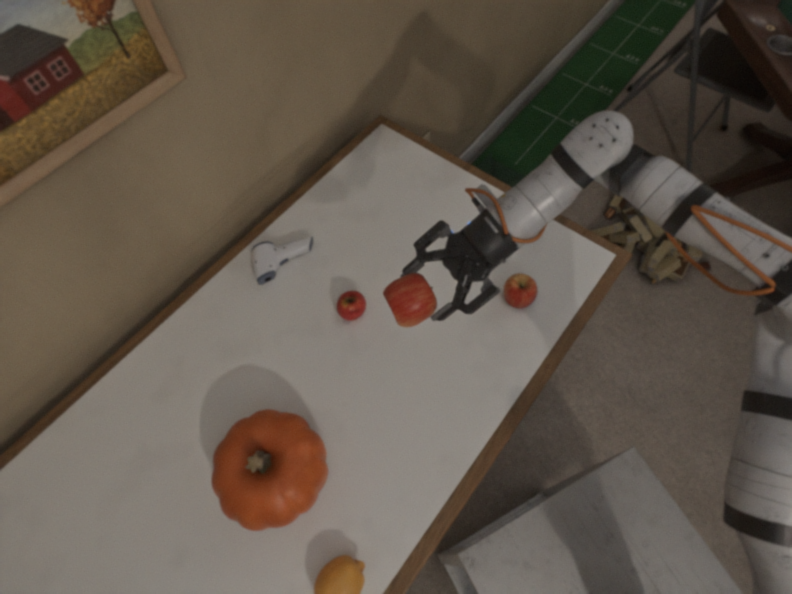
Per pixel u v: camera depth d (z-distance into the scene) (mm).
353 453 987
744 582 1513
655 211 618
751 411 589
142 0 755
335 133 1385
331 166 1347
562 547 878
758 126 2311
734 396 1783
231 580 887
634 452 951
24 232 833
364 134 1401
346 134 1431
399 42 1390
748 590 1503
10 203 789
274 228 1250
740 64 1970
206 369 1077
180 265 1179
